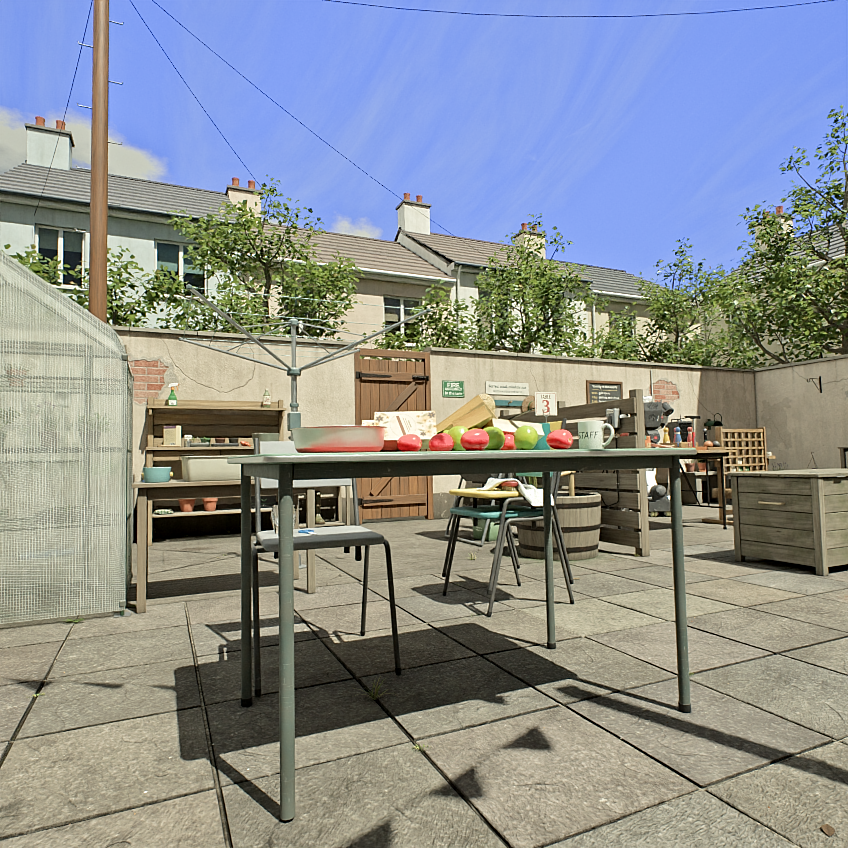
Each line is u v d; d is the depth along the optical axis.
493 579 2.597
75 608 2.634
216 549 4.759
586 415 4.527
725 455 5.399
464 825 1.122
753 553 3.680
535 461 1.436
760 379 9.139
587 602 2.804
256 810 1.184
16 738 1.518
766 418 9.045
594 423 1.803
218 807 1.196
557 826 1.114
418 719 1.582
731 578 3.279
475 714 1.607
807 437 8.471
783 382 8.801
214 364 5.861
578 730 1.501
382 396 6.605
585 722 1.545
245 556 1.707
